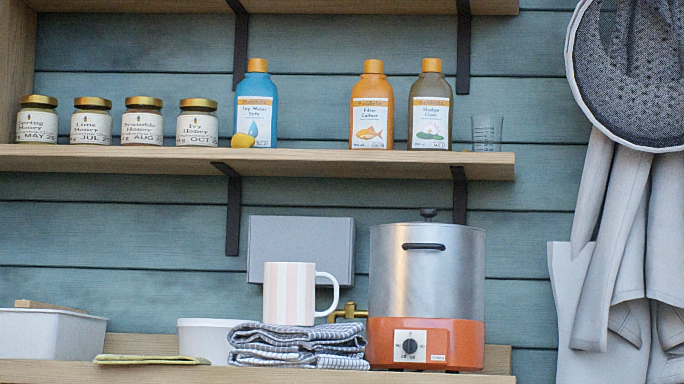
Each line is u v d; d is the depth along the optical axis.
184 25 2.928
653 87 2.661
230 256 2.863
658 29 2.708
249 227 2.769
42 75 2.948
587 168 2.680
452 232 2.456
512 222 2.811
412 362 2.411
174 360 2.282
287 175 2.852
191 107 2.813
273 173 2.831
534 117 2.830
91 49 2.943
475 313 2.474
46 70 2.950
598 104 2.611
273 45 2.903
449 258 2.450
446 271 2.446
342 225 2.750
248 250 2.764
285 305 2.403
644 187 2.633
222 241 2.868
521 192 2.816
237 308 2.849
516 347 2.784
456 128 2.844
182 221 2.881
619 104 2.652
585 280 2.688
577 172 2.809
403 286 2.448
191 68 2.916
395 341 2.417
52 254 2.902
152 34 2.933
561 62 2.837
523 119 2.832
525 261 2.799
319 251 2.749
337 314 2.539
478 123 2.841
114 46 2.939
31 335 2.526
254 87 2.751
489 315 2.795
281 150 2.657
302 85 2.887
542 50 2.844
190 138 2.739
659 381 2.677
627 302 2.677
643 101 2.654
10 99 2.815
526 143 2.833
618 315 2.666
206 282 2.862
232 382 2.218
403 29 2.879
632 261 2.618
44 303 2.604
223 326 2.625
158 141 2.756
